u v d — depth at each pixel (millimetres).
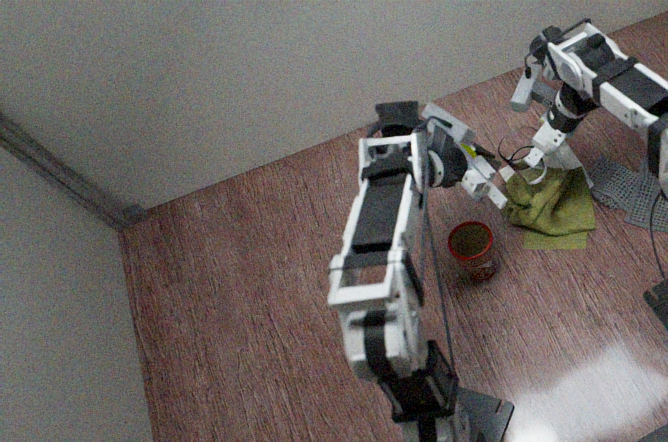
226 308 1144
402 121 856
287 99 1224
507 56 1421
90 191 1142
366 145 836
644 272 1179
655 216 1239
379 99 1335
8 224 926
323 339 1112
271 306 1146
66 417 853
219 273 1183
